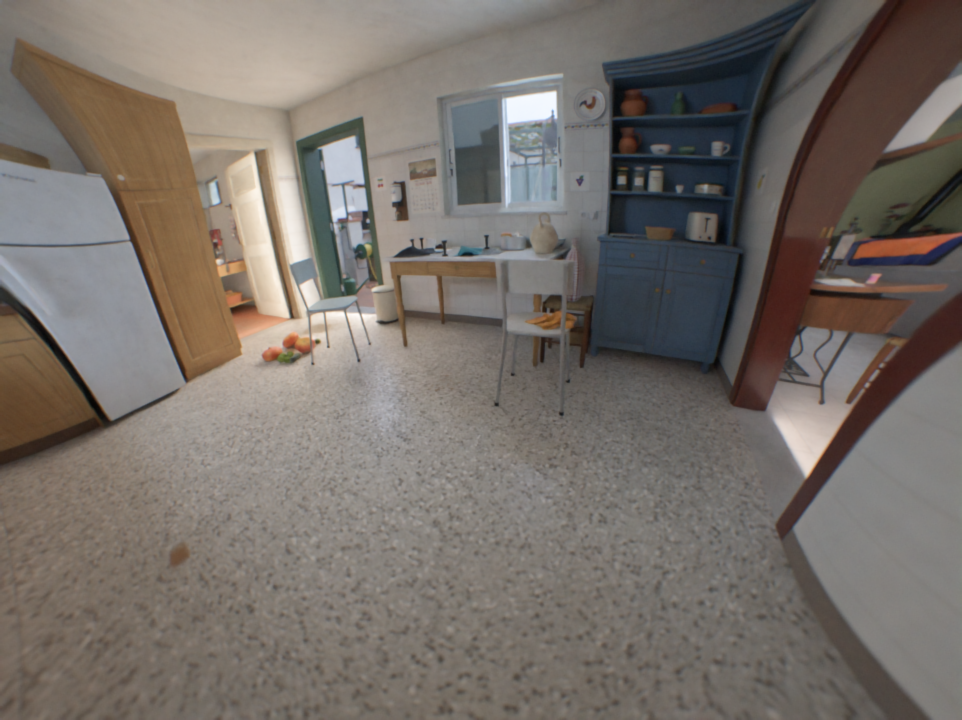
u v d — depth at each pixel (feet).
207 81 7.090
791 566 2.702
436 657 2.478
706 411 5.449
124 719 2.071
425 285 10.895
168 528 3.690
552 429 5.371
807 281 4.095
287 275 12.101
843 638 2.115
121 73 6.357
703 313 6.141
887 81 3.117
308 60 6.932
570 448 4.907
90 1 5.118
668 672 2.142
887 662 1.918
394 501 4.178
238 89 7.759
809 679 2.023
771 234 4.337
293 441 5.445
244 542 3.574
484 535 3.640
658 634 2.425
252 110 8.984
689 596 2.678
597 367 7.330
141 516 3.848
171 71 6.553
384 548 3.538
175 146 6.447
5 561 3.309
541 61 6.380
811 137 3.459
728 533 3.216
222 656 2.399
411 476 4.587
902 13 2.995
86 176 5.040
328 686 2.245
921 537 1.820
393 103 8.463
